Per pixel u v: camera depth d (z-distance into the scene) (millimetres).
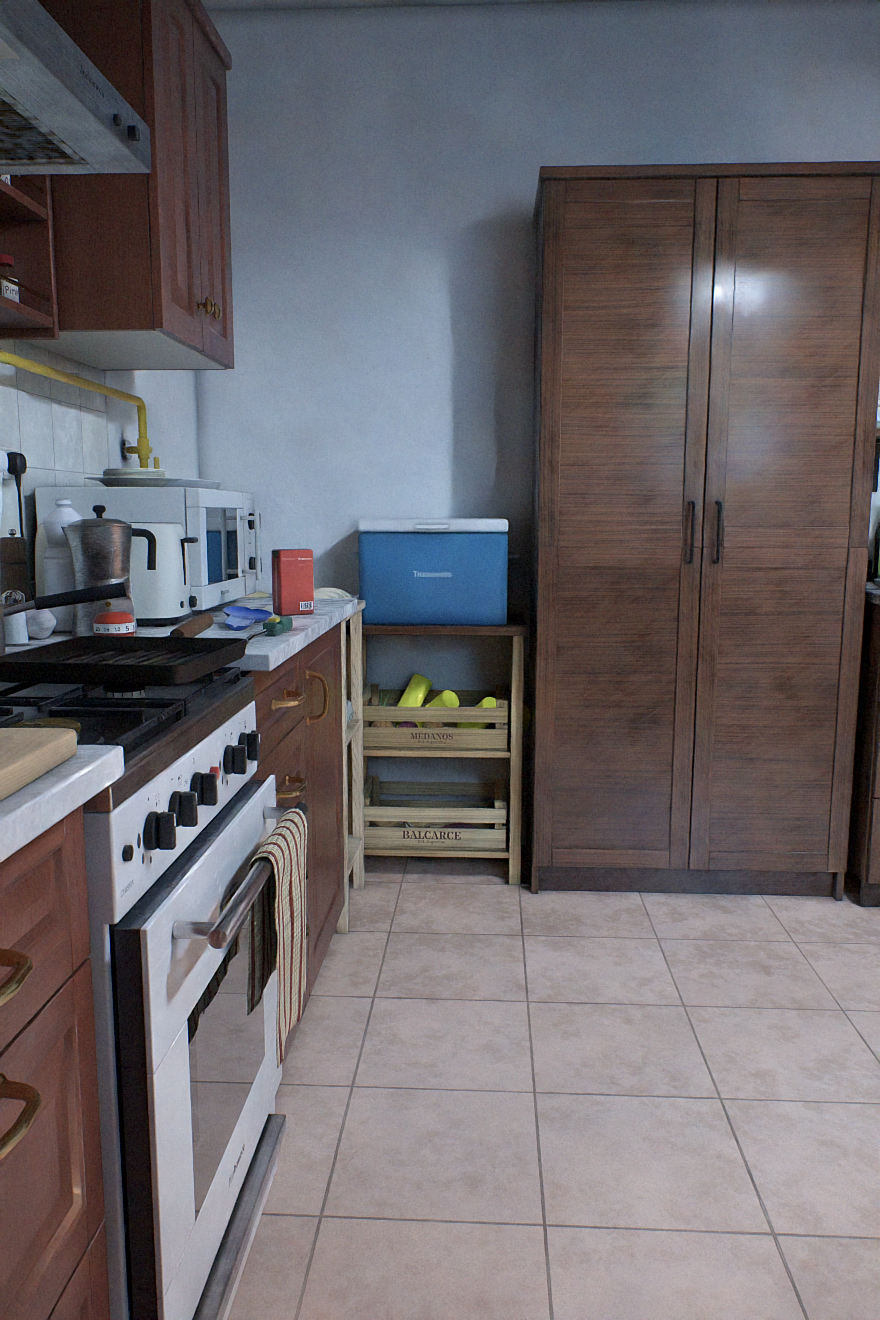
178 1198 1023
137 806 969
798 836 2776
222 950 1183
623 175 2526
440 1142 1727
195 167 2010
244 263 3050
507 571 2844
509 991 2274
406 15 2919
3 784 701
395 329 3056
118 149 1273
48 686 1409
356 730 2727
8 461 1811
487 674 3203
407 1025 2122
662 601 2698
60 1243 850
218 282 2191
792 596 2677
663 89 2913
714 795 2771
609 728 2758
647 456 2642
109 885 913
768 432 2616
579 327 2602
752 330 2580
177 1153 1018
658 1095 1868
